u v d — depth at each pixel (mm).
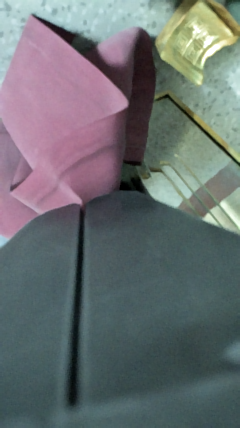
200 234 58
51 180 94
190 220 64
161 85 179
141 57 145
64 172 89
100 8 138
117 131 92
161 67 171
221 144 149
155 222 67
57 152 89
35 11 129
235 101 210
